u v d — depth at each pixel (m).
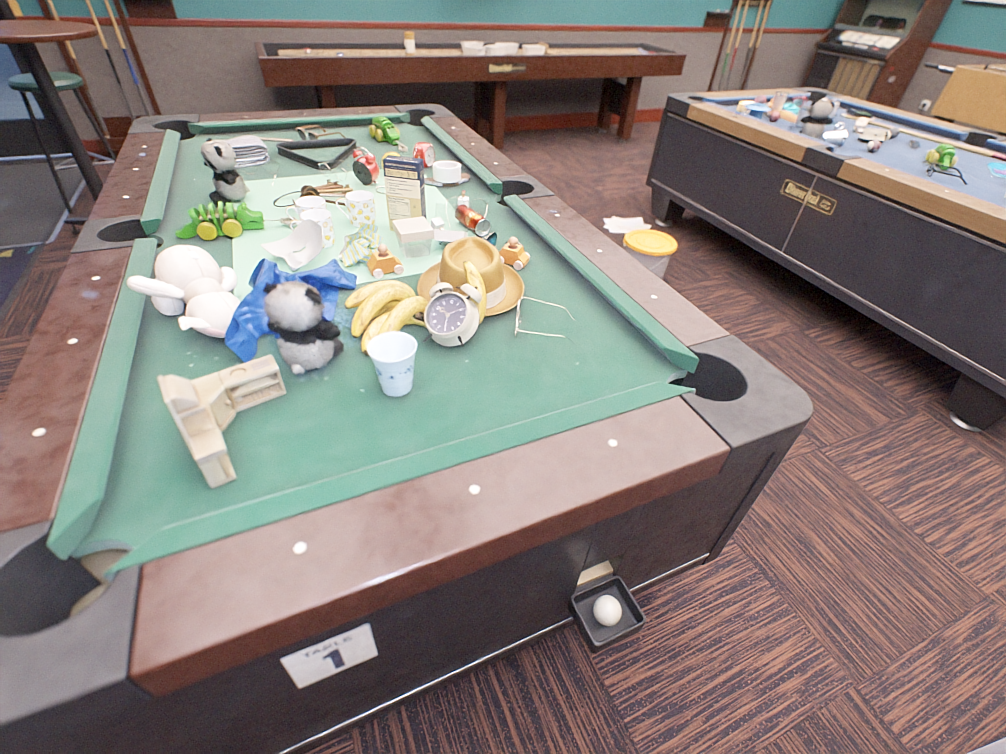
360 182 1.739
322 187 1.627
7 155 3.696
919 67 5.474
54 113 2.426
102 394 0.834
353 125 2.285
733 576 1.481
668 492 0.818
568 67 4.124
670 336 1.055
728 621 1.378
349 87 4.236
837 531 1.621
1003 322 1.780
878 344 2.464
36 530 0.639
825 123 2.494
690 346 1.027
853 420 2.031
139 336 1.023
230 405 0.855
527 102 4.953
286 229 1.428
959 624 1.407
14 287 2.432
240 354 0.961
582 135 5.084
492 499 0.715
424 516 0.688
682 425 0.851
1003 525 1.675
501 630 0.952
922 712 1.232
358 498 0.704
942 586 1.493
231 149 1.472
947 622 1.410
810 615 1.404
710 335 1.064
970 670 1.314
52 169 2.932
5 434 0.757
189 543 0.640
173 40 3.597
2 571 0.603
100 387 0.846
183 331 1.043
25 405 0.805
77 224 2.835
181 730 0.678
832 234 2.276
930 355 2.416
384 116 2.284
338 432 0.852
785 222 2.480
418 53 3.941
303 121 2.160
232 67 3.830
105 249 1.208
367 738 1.131
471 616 0.849
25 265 2.597
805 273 2.442
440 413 0.900
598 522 0.825
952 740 1.190
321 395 0.919
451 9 4.192
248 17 3.689
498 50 4.019
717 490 0.967
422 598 0.732
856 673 1.293
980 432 2.018
